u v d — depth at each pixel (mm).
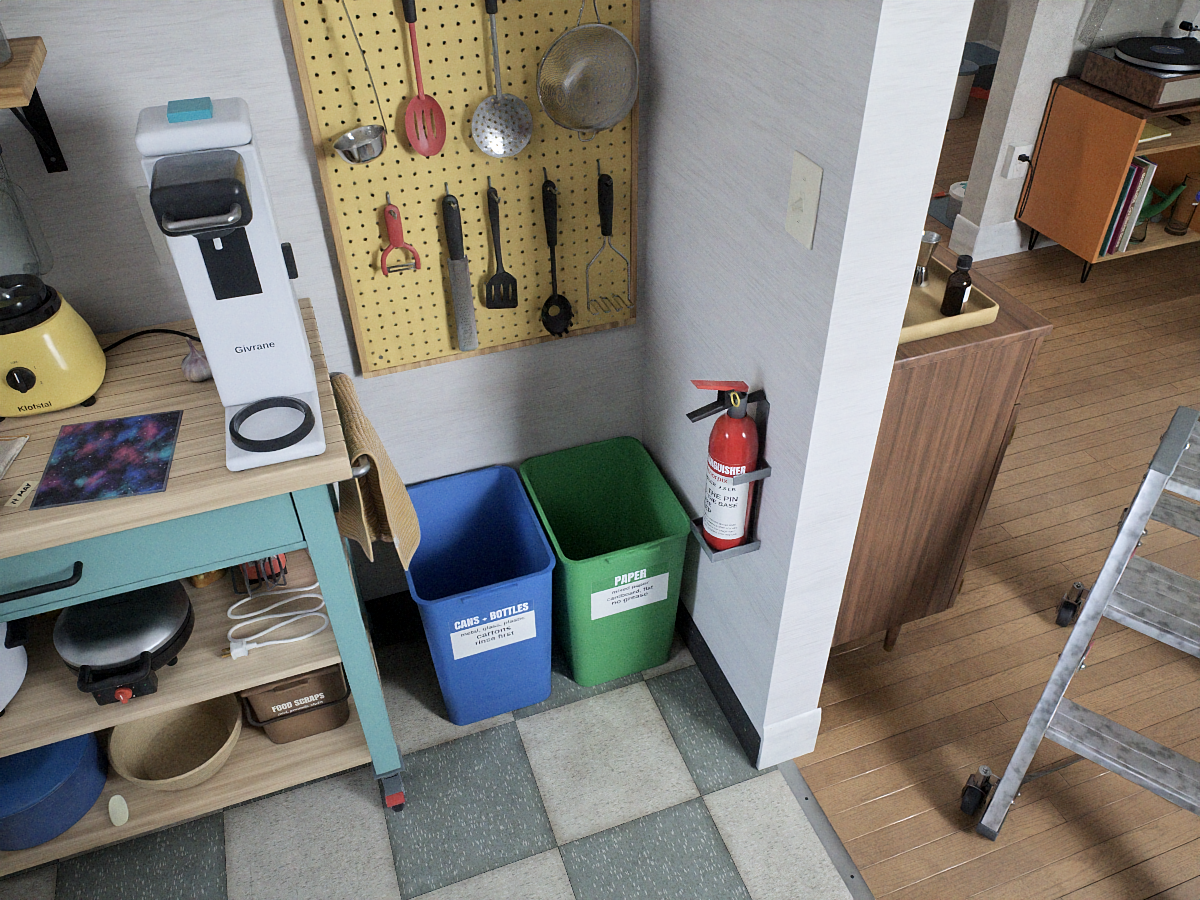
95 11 1301
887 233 1188
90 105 1367
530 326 1835
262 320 1271
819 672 1782
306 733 1778
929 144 1127
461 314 1735
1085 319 3263
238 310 1252
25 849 1624
